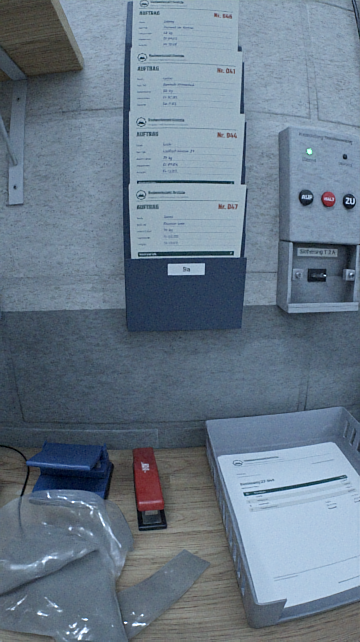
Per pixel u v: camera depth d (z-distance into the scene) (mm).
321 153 455
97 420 574
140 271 480
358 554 328
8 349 534
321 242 487
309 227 479
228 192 436
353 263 507
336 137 451
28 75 426
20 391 551
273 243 531
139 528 400
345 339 580
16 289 512
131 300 497
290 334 568
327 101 483
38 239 498
